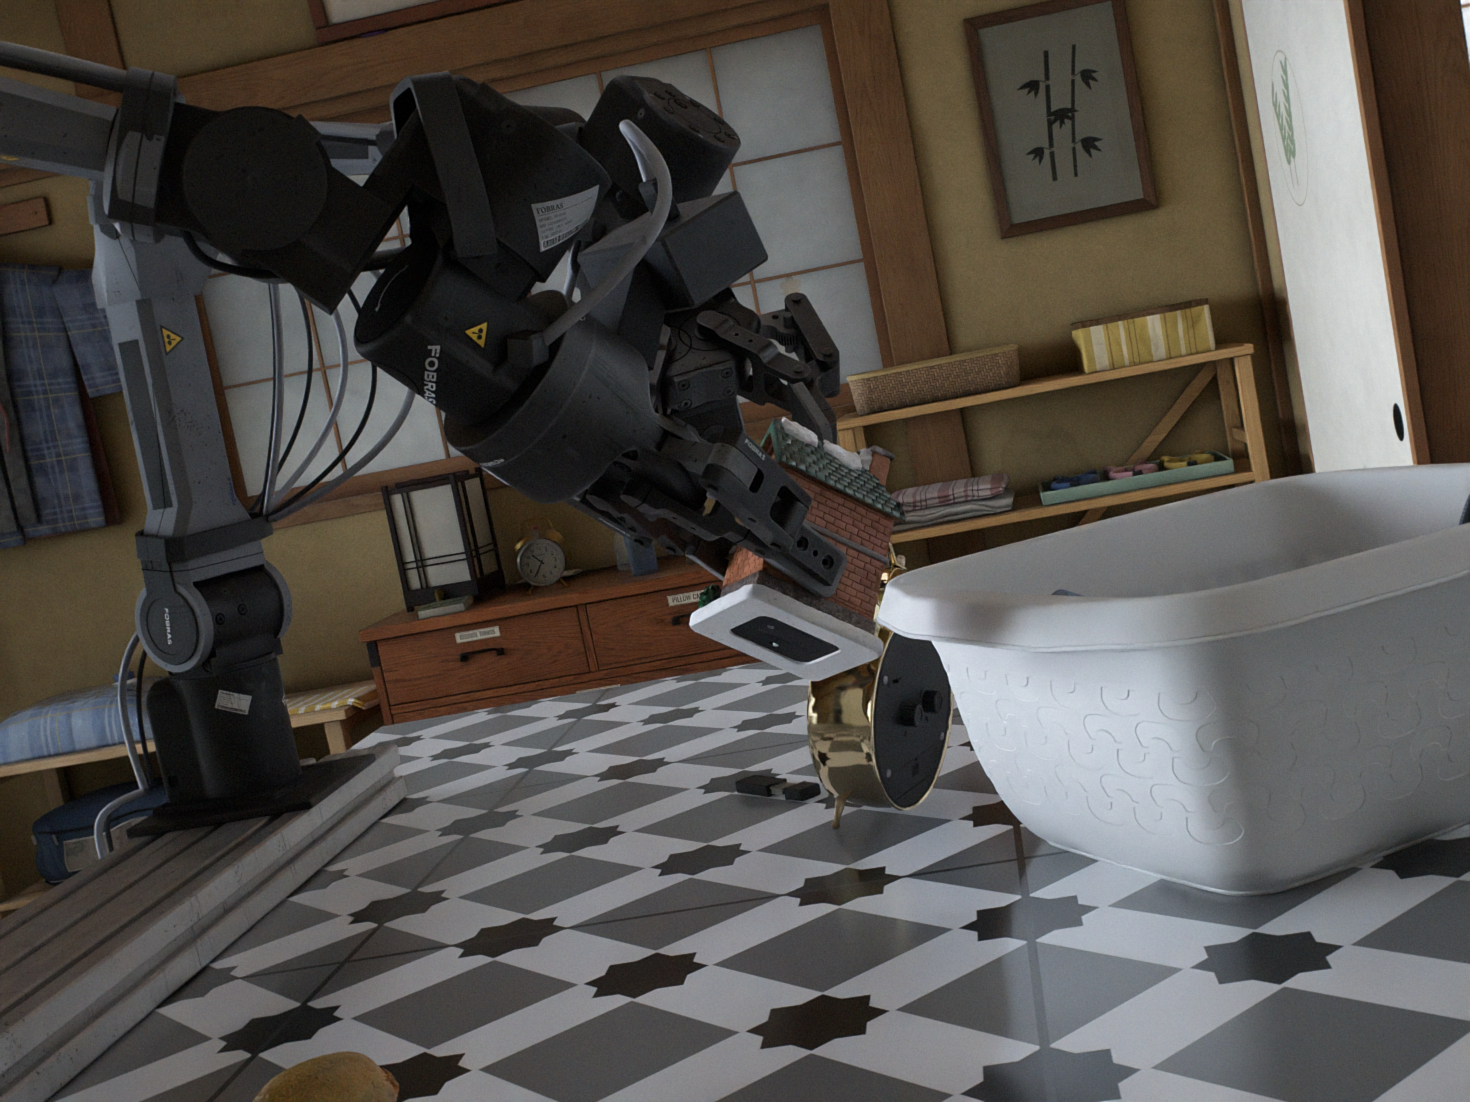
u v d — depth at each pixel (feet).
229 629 3.787
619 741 4.467
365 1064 2.115
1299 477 3.293
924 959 2.479
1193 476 12.913
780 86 14.147
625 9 13.950
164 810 3.839
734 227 2.374
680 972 2.623
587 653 13.296
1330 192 10.354
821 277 14.310
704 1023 2.396
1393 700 2.420
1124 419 14.004
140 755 15.410
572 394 2.213
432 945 3.005
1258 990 2.150
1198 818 2.411
